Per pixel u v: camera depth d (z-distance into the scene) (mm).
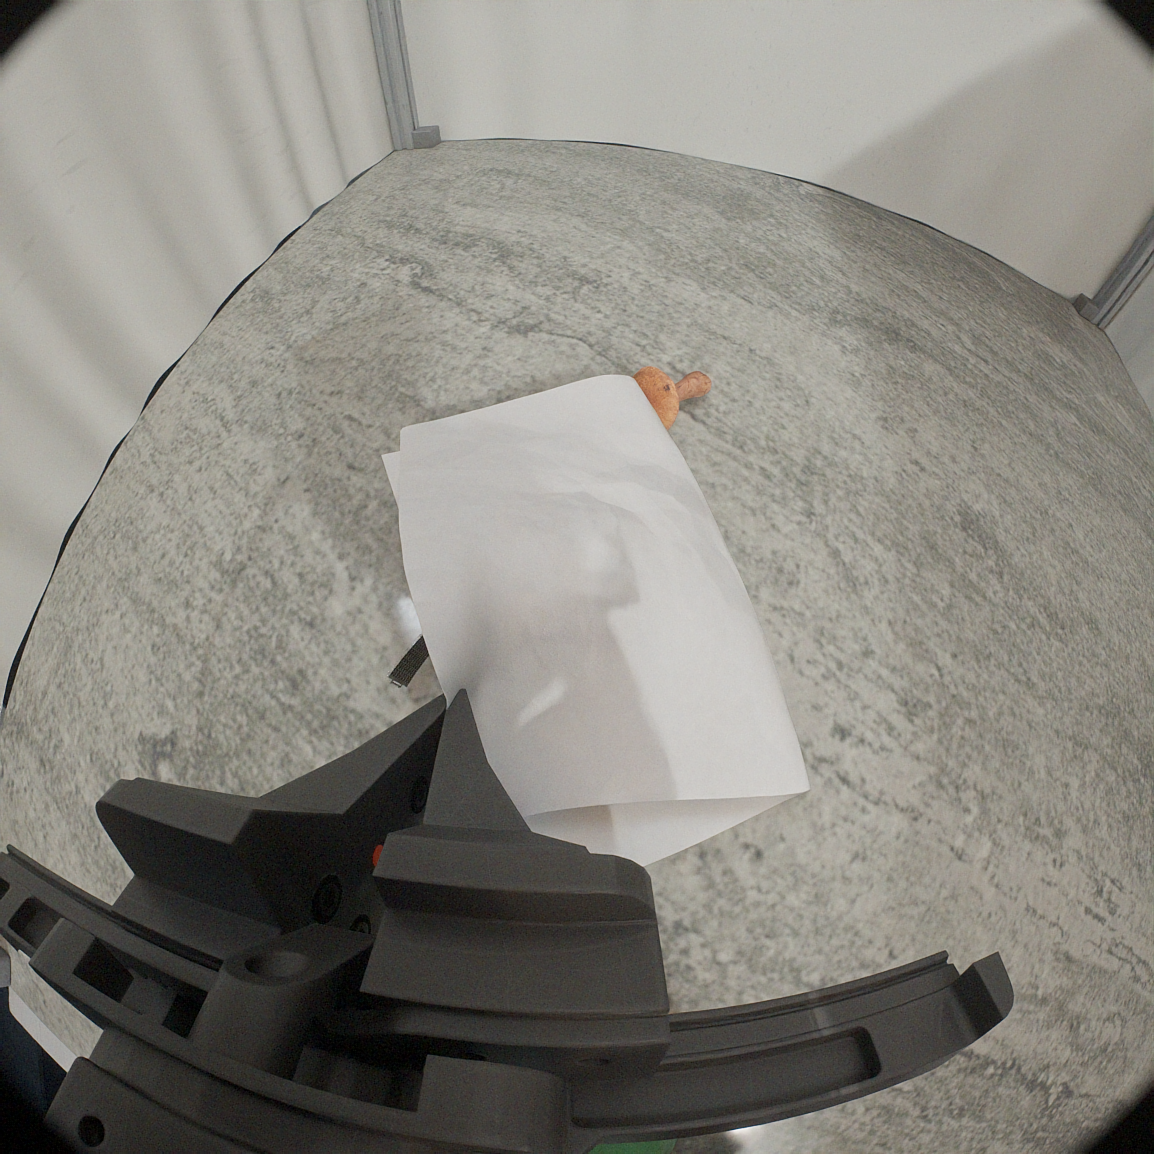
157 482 261
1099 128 211
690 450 271
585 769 157
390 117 447
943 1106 111
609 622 155
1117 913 143
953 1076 120
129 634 217
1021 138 290
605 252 359
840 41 291
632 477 198
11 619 197
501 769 136
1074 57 159
